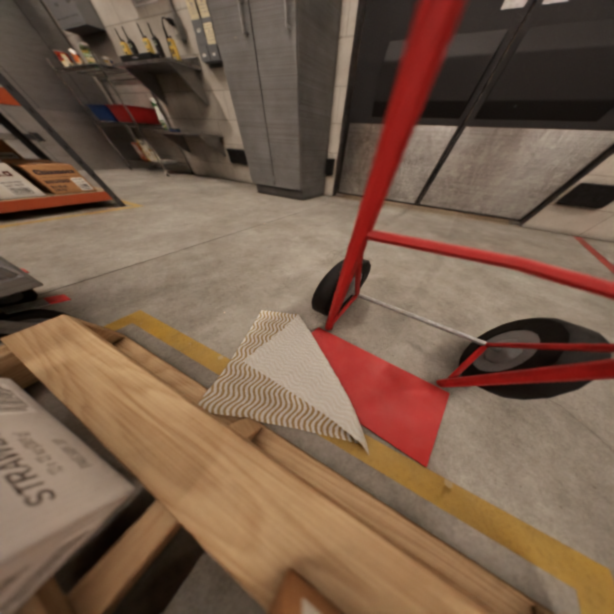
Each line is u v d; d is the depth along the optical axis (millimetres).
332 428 342
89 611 148
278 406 366
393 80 1118
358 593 152
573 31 803
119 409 243
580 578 234
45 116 1875
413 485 291
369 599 150
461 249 180
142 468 202
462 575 224
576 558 246
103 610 150
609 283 142
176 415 241
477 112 1092
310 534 174
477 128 1139
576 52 828
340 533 175
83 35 1651
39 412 227
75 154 1001
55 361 288
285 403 371
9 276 319
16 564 114
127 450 212
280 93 1089
